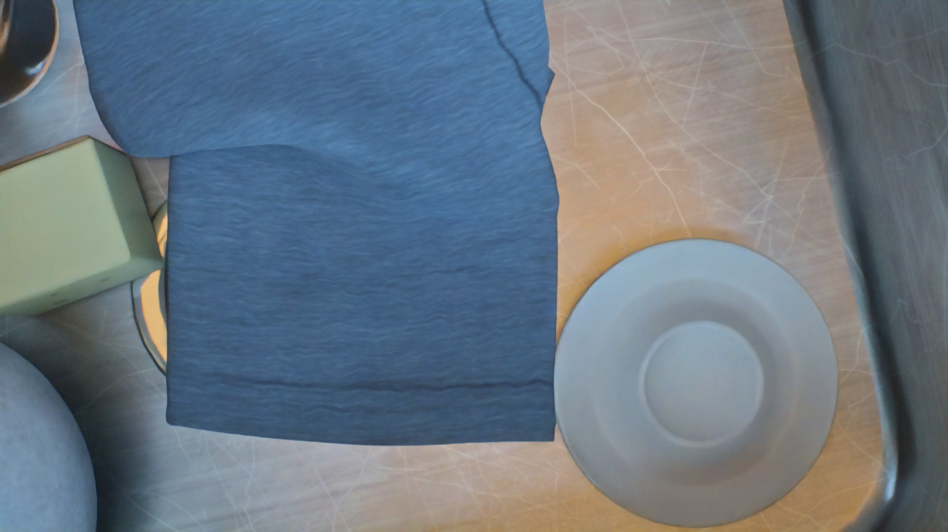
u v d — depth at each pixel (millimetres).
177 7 496
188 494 510
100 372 512
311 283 502
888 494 506
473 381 504
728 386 500
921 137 433
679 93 515
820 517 509
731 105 514
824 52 502
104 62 501
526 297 501
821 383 500
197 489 510
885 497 507
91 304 513
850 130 495
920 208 447
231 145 491
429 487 510
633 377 491
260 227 506
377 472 510
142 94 494
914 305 471
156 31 497
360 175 488
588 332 503
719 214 513
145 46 497
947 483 465
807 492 509
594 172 514
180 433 511
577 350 502
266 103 480
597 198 513
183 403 506
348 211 506
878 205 484
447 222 506
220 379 504
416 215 503
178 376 506
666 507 499
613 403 501
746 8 516
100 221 460
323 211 508
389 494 510
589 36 516
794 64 515
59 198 461
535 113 491
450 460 510
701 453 491
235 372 503
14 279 460
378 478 510
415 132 486
